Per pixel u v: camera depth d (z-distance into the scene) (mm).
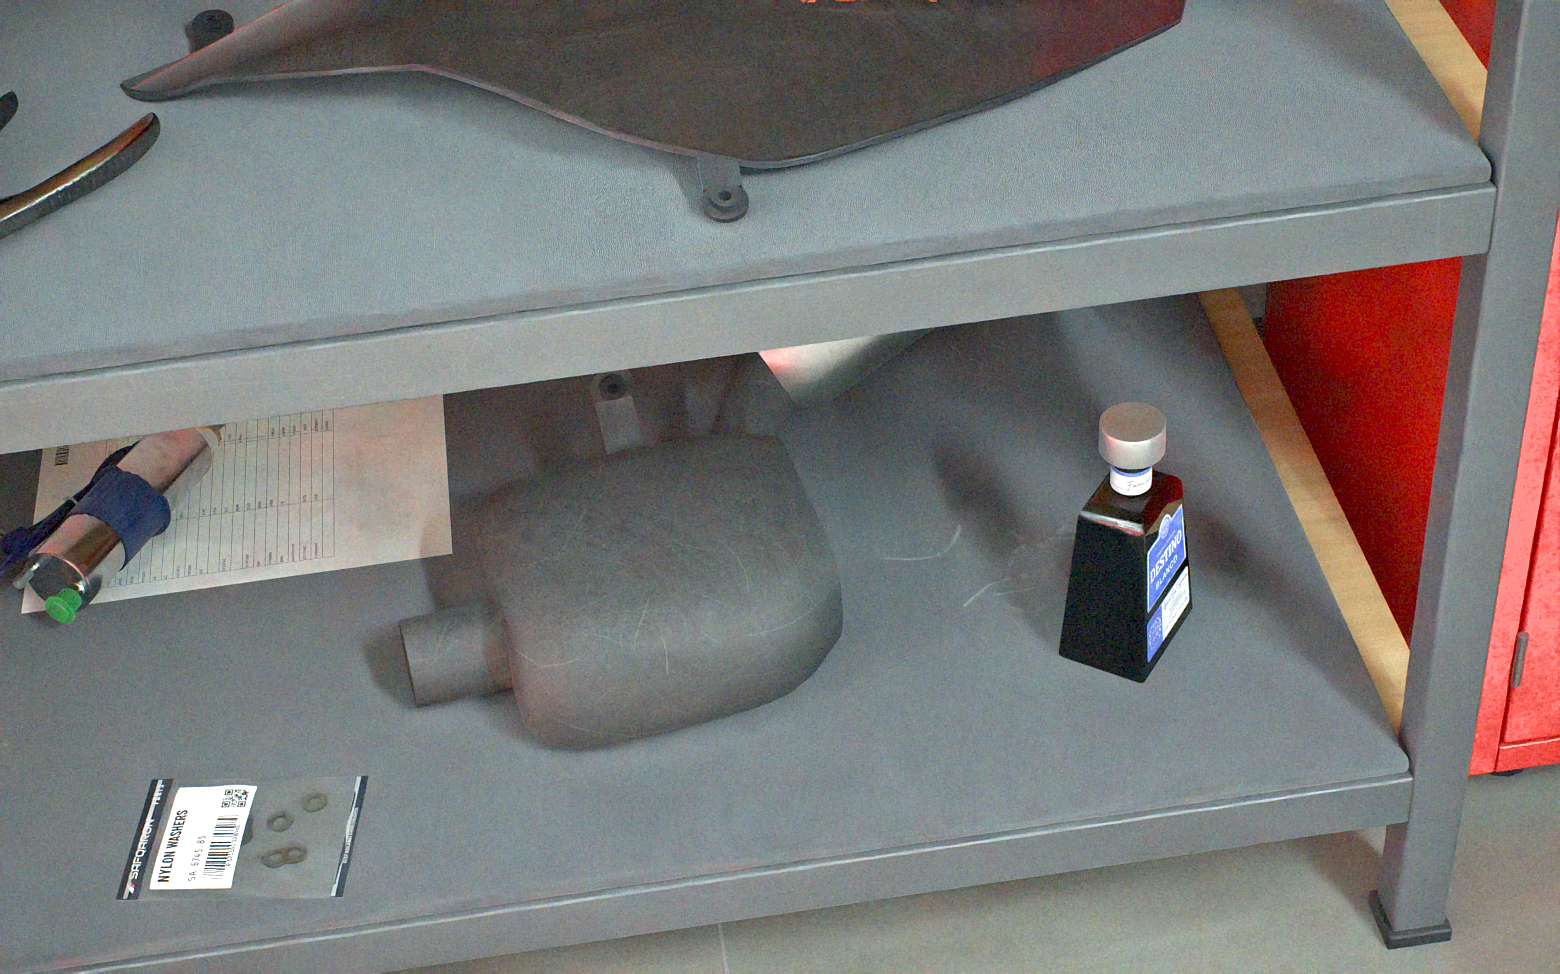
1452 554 1442
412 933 1535
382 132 1375
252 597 1747
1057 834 1552
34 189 1321
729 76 1319
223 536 1797
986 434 1824
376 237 1298
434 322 1256
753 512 1619
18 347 1248
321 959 1539
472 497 1811
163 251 1303
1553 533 1581
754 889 1549
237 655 1704
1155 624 1606
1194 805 1558
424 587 1742
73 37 1478
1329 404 1903
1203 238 1278
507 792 1591
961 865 1559
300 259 1288
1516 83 1242
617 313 1261
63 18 1496
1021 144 1321
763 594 1567
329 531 1793
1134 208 1270
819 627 1588
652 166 1330
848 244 1264
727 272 1259
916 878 1562
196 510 1821
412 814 1582
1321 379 1915
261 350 1252
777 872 1542
